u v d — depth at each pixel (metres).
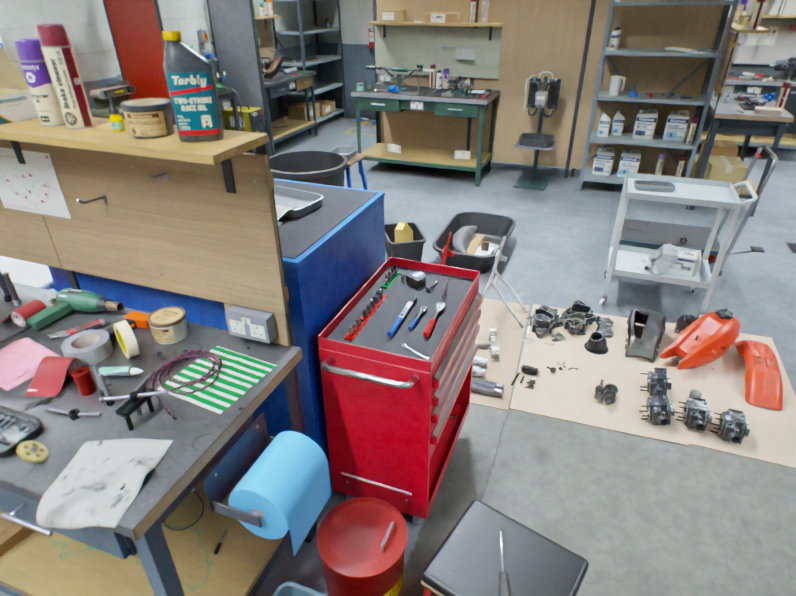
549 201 5.410
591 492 2.288
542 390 2.861
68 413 1.387
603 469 2.397
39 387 1.488
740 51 6.668
